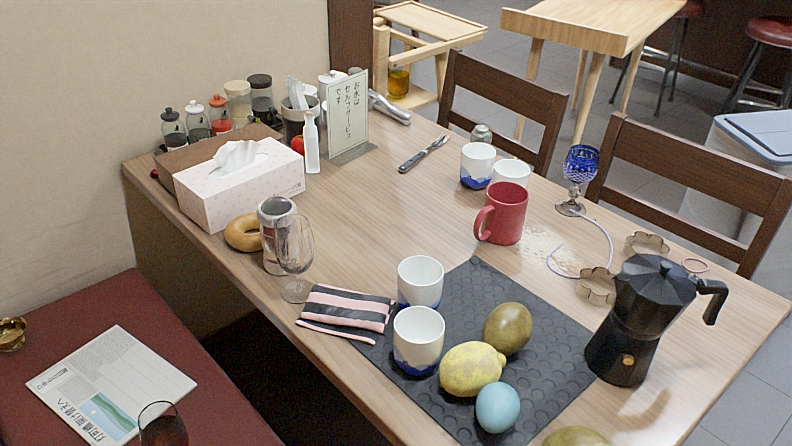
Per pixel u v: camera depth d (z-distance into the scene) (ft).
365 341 3.075
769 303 3.420
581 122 8.398
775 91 9.797
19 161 4.042
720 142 5.817
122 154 4.507
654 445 2.660
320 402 5.555
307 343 3.080
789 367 6.106
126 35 4.134
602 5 8.873
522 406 2.787
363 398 2.815
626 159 4.800
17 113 3.900
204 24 4.476
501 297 3.375
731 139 5.673
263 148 4.127
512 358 3.018
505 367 2.970
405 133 4.949
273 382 5.732
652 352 2.805
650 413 2.795
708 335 3.205
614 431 2.711
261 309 3.376
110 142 4.402
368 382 2.889
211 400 3.910
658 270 2.634
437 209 4.078
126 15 4.075
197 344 4.296
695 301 3.415
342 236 3.807
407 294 3.101
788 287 6.334
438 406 2.773
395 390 2.856
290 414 5.479
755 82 10.238
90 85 4.125
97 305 4.576
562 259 3.683
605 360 2.885
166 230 5.082
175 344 4.284
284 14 4.900
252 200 3.900
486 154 4.326
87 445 3.631
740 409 5.674
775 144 5.433
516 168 4.147
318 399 5.578
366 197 4.172
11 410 3.817
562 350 3.071
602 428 2.721
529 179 4.422
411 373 2.866
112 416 3.770
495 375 2.718
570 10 8.640
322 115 4.916
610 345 2.839
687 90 11.561
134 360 4.130
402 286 3.102
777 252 5.957
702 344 3.152
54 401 3.850
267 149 4.118
